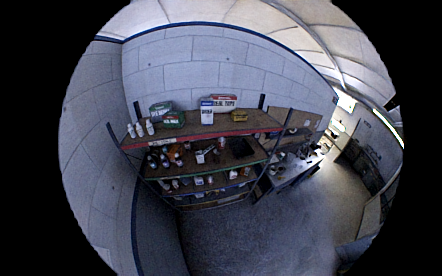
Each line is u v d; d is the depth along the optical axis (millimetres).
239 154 879
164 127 509
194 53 481
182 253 694
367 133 1530
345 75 1381
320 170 2329
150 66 408
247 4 505
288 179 1080
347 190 1517
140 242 244
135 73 375
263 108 991
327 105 1379
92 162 134
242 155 873
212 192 1270
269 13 663
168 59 439
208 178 931
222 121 620
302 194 1733
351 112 2427
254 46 542
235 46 520
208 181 942
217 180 1036
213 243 985
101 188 159
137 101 509
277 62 675
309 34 698
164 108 515
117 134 389
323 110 1431
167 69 486
